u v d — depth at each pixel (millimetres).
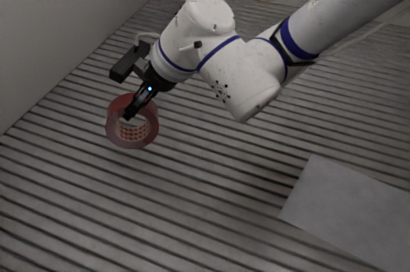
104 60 1504
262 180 1072
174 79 918
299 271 889
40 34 1285
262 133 1205
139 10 1927
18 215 1001
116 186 1068
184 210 1006
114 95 1348
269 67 836
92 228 970
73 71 1454
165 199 1031
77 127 1241
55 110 1301
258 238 946
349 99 1317
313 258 906
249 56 831
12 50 1195
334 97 1325
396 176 1083
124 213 1001
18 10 1189
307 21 810
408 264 891
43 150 1164
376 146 1159
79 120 1258
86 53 1514
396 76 1406
